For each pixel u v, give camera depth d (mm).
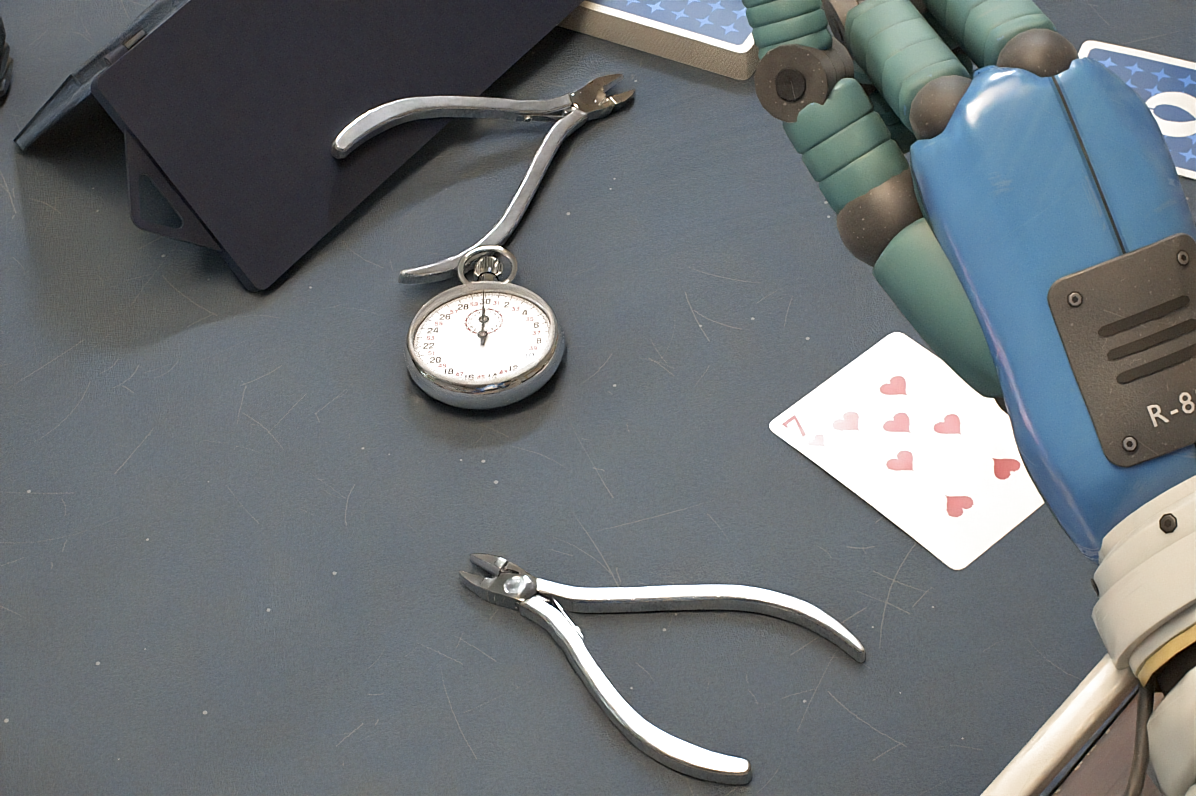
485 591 843
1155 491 532
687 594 835
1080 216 531
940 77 543
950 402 889
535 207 968
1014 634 824
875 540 853
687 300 931
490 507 873
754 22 560
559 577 852
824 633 826
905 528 854
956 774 791
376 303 940
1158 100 985
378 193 979
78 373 927
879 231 557
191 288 952
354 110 965
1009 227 533
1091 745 795
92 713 826
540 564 856
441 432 897
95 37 1053
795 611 828
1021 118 533
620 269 944
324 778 804
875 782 791
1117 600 530
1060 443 536
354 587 854
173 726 821
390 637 840
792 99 558
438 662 832
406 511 874
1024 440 546
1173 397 529
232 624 847
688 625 835
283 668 834
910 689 813
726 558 853
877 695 812
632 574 851
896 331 915
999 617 829
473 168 985
